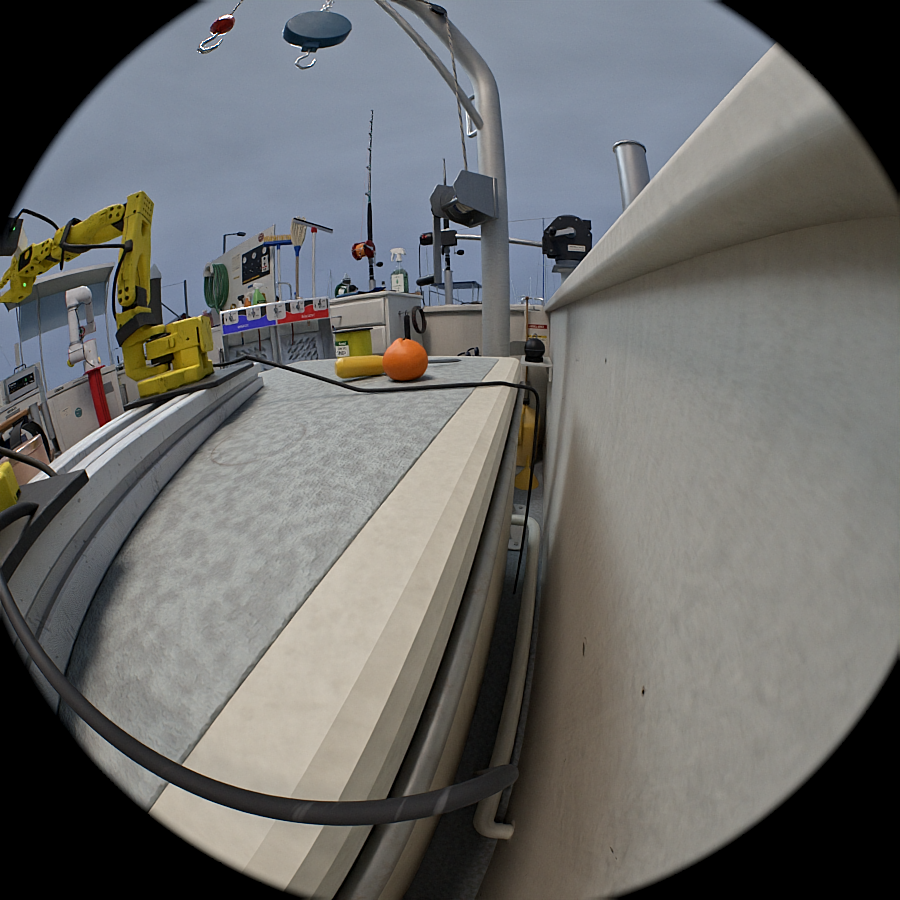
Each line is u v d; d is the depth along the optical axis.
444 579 0.090
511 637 0.568
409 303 1.476
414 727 0.055
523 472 1.205
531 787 0.149
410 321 1.516
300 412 0.247
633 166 0.246
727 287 0.076
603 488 0.279
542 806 0.094
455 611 0.100
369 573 0.084
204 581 0.065
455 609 0.100
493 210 0.568
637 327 0.196
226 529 0.093
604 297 0.295
